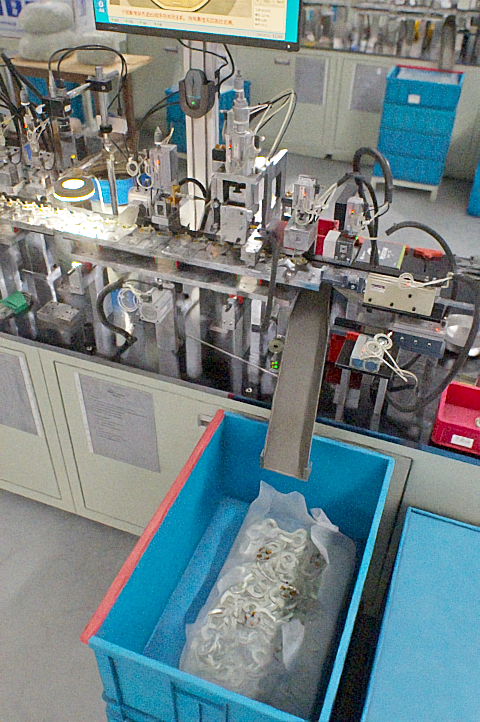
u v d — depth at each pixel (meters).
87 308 1.770
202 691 1.005
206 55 1.595
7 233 1.660
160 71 4.817
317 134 4.668
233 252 1.511
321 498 1.543
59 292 1.824
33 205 1.687
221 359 1.601
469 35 4.194
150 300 1.453
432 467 1.414
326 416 1.444
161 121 5.057
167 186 1.493
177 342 1.608
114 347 1.632
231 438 1.532
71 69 3.823
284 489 1.573
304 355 1.457
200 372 1.559
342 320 1.474
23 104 1.497
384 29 4.588
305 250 1.445
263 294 1.450
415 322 1.405
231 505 1.653
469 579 1.307
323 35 4.541
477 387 1.418
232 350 1.631
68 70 3.834
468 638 1.207
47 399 1.782
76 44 4.243
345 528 1.577
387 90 3.934
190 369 1.567
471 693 1.127
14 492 2.162
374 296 1.382
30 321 1.716
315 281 1.414
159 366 1.574
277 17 1.435
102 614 1.089
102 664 1.115
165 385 1.571
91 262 1.574
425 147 4.054
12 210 1.670
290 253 1.513
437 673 1.154
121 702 1.187
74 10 4.110
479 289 1.264
